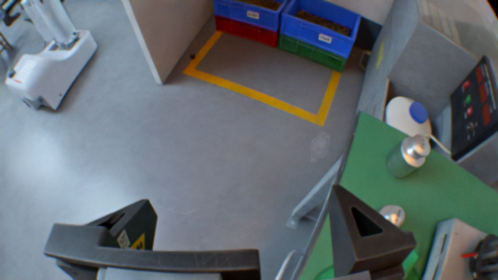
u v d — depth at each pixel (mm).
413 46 641
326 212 360
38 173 1231
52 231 83
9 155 1285
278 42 1546
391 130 407
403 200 358
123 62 1525
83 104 1408
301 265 339
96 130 1330
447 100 720
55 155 1276
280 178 1208
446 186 362
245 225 1128
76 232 83
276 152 1259
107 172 1232
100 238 81
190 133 1306
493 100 398
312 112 1342
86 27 1740
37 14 1066
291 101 1369
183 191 1192
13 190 1183
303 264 333
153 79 1452
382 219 104
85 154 1274
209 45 1545
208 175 1220
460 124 572
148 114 1358
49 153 1282
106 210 1154
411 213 349
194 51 1528
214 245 1095
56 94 1340
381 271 101
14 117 1414
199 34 1591
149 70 1482
